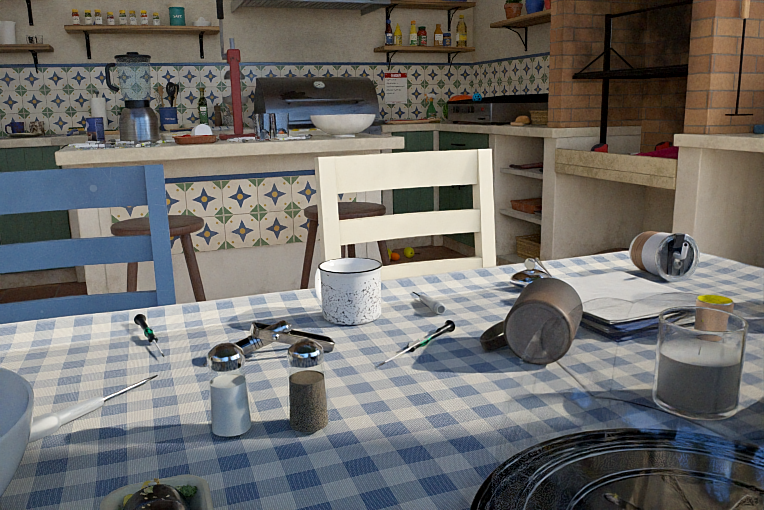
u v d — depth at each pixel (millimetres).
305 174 2842
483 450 567
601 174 3073
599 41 3360
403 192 4744
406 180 1415
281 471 540
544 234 3587
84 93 4420
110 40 4419
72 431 614
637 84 3501
